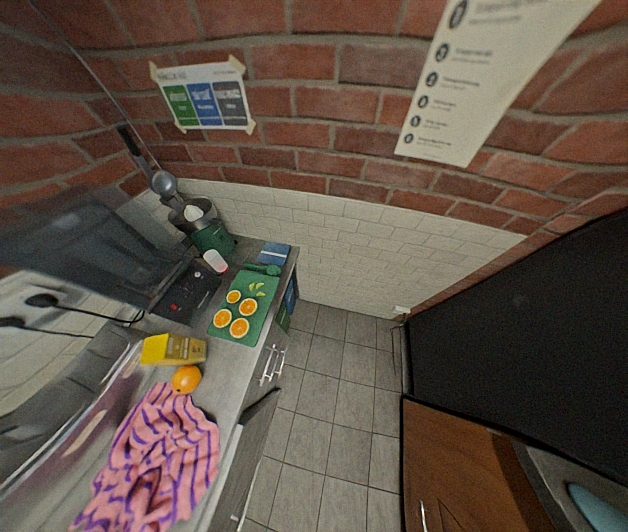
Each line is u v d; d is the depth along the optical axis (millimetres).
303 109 366
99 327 498
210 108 399
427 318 1051
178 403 411
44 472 281
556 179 326
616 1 189
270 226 771
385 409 1062
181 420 398
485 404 528
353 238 702
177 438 363
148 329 564
